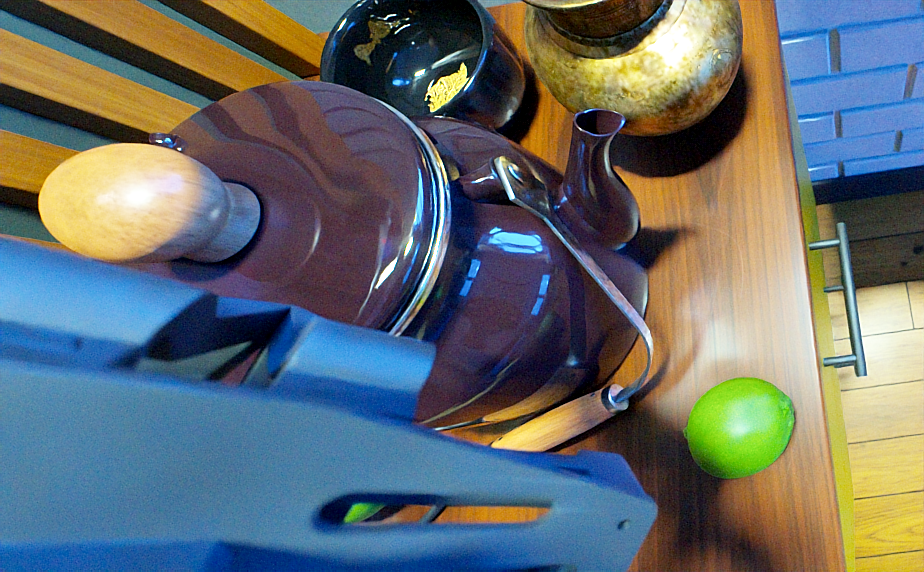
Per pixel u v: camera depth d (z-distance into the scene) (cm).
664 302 29.8
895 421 81.4
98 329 6.0
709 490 27.4
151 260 13.3
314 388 7.3
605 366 27.1
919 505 78.5
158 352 7.1
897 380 82.8
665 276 30.2
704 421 22.6
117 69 25.5
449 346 18.2
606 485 8.6
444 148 19.2
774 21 33.7
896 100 61.1
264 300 14.7
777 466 27.4
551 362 22.1
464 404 19.6
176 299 6.6
